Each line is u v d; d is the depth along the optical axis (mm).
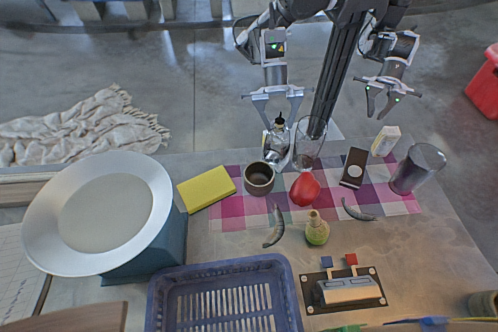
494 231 1576
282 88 662
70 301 613
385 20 826
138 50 2507
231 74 2337
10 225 704
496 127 2010
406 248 684
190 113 2074
